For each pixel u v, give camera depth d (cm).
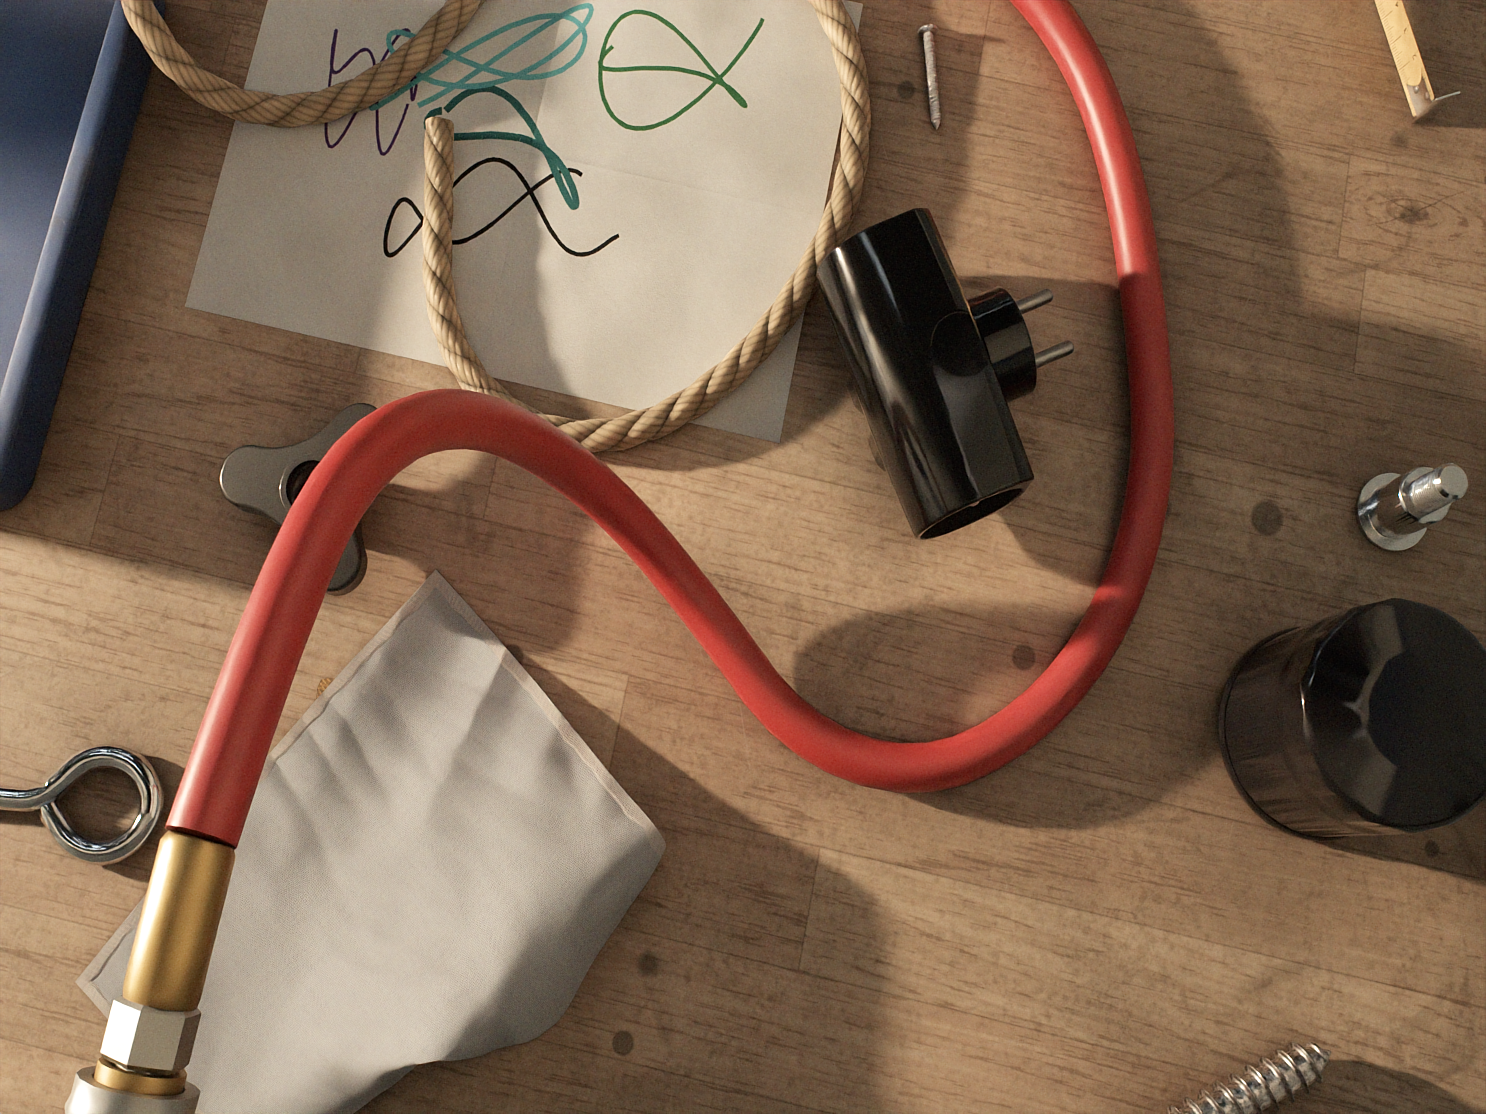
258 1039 48.5
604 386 53.0
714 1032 48.9
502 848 48.0
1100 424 52.6
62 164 54.2
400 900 48.3
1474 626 51.1
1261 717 46.4
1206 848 49.8
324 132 54.9
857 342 49.0
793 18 55.6
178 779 50.5
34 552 52.0
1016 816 50.1
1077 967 49.1
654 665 51.1
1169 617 51.3
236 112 53.1
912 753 49.0
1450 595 51.4
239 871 49.7
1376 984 49.0
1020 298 53.5
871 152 54.6
